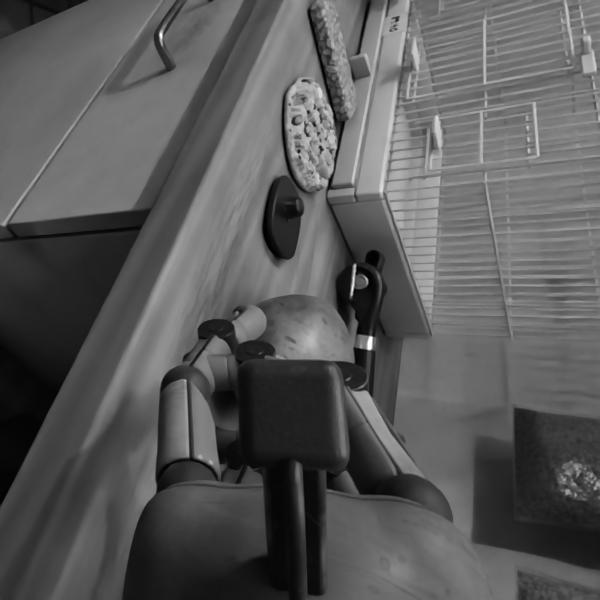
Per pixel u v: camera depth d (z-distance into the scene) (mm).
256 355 208
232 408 346
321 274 495
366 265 511
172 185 351
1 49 995
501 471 596
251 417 92
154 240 319
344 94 536
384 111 553
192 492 144
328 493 137
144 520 146
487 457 612
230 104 387
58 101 637
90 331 291
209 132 374
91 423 246
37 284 540
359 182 508
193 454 163
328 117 481
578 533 530
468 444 630
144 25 678
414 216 743
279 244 400
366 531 125
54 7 1500
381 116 551
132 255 320
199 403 187
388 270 567
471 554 125
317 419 89
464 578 119
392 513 129
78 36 793
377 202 498
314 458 88
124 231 415
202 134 377
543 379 638
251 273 380
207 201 337
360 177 511
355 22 646
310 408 90
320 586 111
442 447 641
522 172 853
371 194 493
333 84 533
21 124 645
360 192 499
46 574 216
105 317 293
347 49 611
